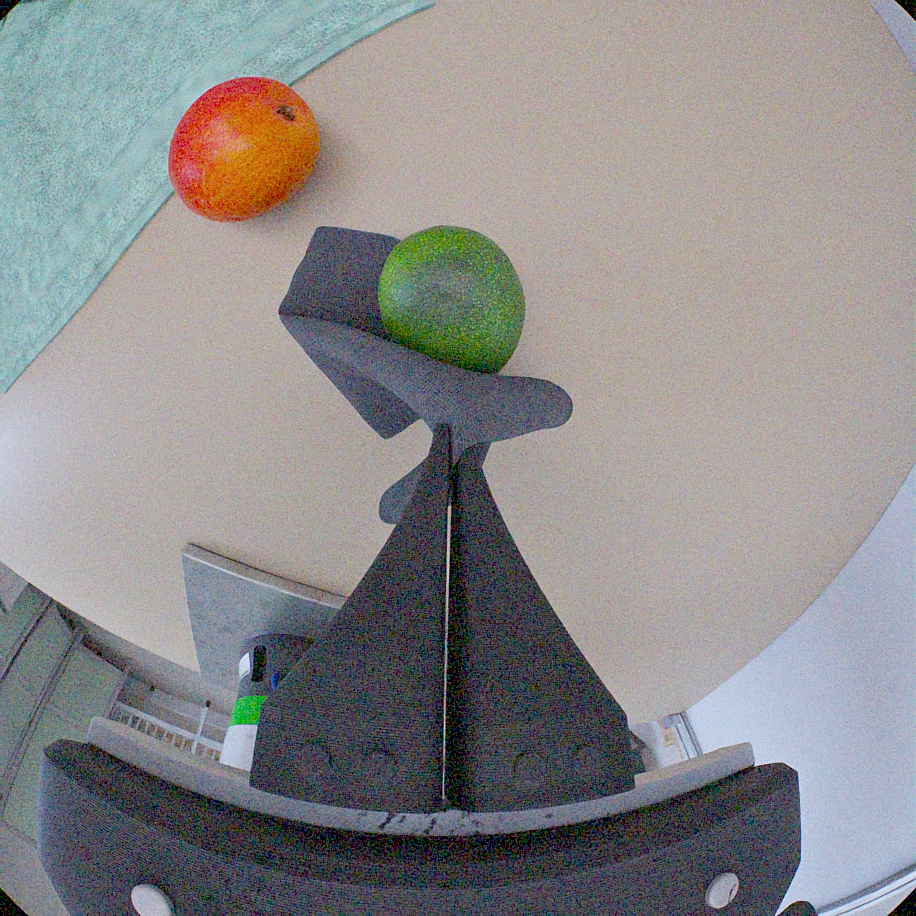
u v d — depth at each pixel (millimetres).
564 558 303
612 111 142
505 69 130
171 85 102
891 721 211
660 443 254
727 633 440
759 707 471
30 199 99
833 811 205
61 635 1247
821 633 423
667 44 112
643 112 141
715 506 294
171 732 1658
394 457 243
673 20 100
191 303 179
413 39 117
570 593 329
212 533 264
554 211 174
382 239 174
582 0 100
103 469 226
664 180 163
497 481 258
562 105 142
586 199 171
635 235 181
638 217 176
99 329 173
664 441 254
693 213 173
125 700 1652
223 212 117
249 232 165
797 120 125
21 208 106
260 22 93
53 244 129
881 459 304
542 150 156
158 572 285
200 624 304
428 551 62
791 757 349
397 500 145
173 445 223
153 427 214
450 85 135
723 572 350
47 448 208
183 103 112
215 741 1828
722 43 103
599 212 175
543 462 254
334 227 168
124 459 224
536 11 107
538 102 141
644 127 146
